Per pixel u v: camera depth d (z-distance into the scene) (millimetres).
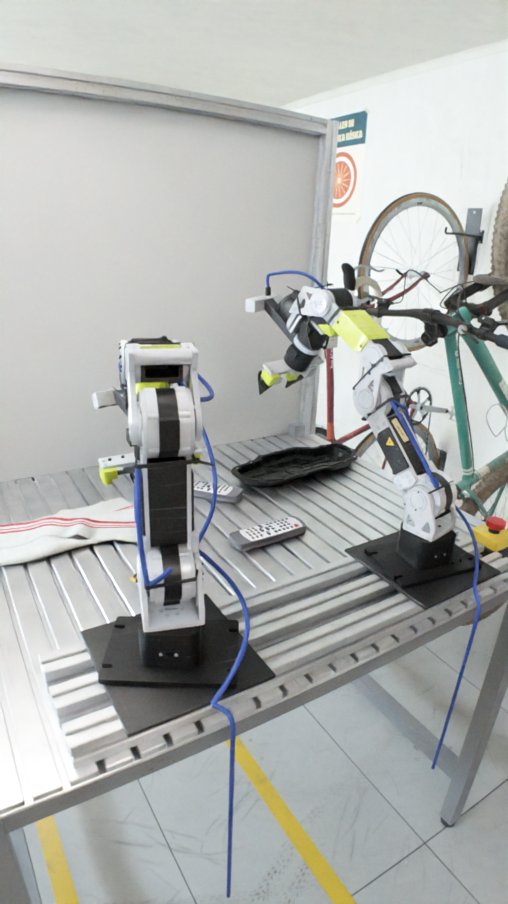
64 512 1150
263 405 1643
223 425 1590
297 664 735
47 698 683
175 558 650
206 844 1335
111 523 1128
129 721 606
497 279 1489
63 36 2193
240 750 1627
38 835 1319
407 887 1242
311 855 1317
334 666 774
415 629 863
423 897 1218
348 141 2910
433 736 1444
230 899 1205
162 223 1291
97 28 2109
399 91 2539
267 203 1421
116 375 1364
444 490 892
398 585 892
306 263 1552
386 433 933
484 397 2451
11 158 1067
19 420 1268
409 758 1617
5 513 1150
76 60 2513
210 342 1475
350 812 1440
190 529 656
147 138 1199
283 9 1890
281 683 731
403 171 2621
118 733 602
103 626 761
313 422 1721
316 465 1410
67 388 1306
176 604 684
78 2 1855
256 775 1544
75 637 799
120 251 1261
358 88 2758
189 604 704
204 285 1408
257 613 856
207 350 1479
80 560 998
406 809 1450
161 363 592
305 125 1355
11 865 580
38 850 1282
